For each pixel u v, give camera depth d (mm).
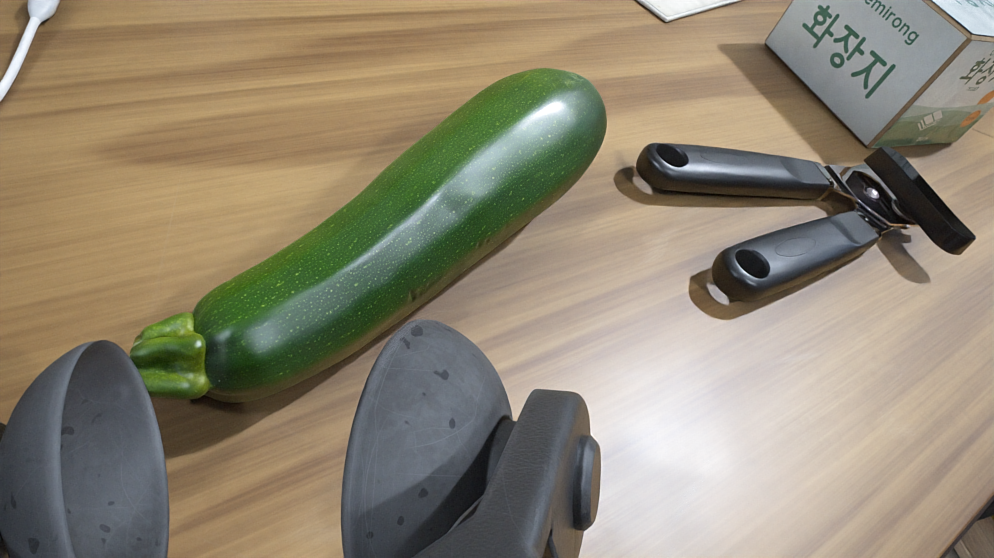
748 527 211
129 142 230
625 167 315
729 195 328
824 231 303
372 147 268
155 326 159
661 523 202
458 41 339
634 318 253
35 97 229
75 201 208
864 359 282
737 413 240
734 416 238
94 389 98
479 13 364
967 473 258
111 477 102
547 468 67
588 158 246
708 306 271
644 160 299
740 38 459
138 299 194
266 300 165
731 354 258
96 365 96
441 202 200
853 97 412
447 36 339
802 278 282
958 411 280
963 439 270
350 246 182
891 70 388
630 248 279
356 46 308
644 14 433
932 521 236
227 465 173
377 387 74
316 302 171
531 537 58
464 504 75
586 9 410
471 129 218
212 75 265
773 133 385
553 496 65
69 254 196
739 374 252
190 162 233
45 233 198
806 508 222
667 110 362
